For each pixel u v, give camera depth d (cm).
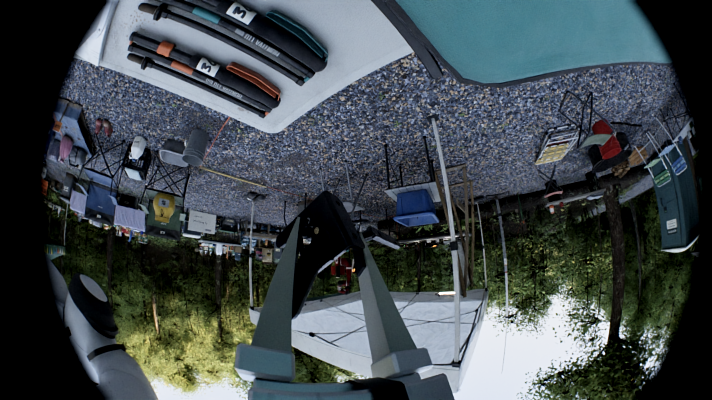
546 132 149.6
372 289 10.9
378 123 161.3
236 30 17.6
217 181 243.8
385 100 134.4
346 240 11.9
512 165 240.6
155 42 11.7
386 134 176.6
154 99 80.5
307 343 176.8
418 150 206.4
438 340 257.7
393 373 6.8
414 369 7.0
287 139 172.4
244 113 38.1
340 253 11.8
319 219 13.5
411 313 385.5
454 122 159.1
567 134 145.1
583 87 84.8
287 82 32.3
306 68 28.1
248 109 34.7
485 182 303.2
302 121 151.2
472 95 125.1
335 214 13.1
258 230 549.9
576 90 91.8
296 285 12.1
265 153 190.9
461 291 205.7
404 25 6.8
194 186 250.6
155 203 146.7
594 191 230.8
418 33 7.0
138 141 104.6
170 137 128.7
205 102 31.4
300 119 148.0
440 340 250.2
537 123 146.6
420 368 7.2
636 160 131.1
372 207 422.5
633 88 48.8
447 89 122.3
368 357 136.8
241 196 314.1
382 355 8.1
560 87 96.2
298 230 12.2
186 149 123.2
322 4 18.5
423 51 8.2
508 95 118.6
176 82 23.1
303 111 41.1
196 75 22.3
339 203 14.9
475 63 8.1
